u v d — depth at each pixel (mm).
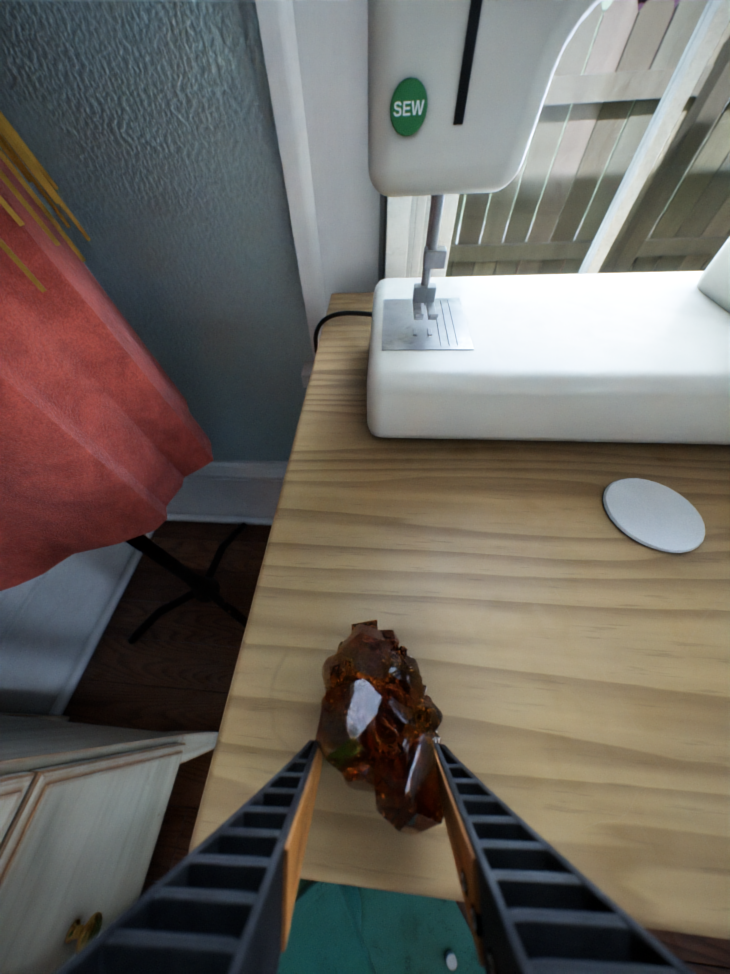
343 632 174
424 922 555
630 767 136
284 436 756
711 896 115
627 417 211
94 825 374
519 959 51
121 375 277
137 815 444
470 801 89
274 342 558
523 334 225
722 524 201
